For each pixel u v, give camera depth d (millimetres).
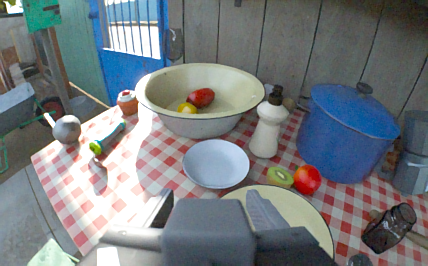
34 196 984
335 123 318
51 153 401
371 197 331
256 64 643
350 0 366
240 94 587
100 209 302
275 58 593
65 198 307
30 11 867
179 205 77
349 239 262
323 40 472
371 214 286
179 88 631
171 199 184
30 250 683
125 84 1438
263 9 523
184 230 56
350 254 239
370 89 314
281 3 483
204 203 80
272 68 618
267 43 580
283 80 617
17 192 968
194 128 435
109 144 448
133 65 1245
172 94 616
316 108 362
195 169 387
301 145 429
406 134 285
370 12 349
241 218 65
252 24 572
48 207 946
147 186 357
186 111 478
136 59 1191
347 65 465
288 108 590
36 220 847
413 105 379
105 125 512
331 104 335
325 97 356
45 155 393
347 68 469
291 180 338
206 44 715
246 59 655
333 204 327
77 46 1780
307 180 319
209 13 633
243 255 53
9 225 752
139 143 458
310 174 321
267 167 412
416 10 265
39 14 940
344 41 436
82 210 293
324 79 530
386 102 436
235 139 487
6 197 905
